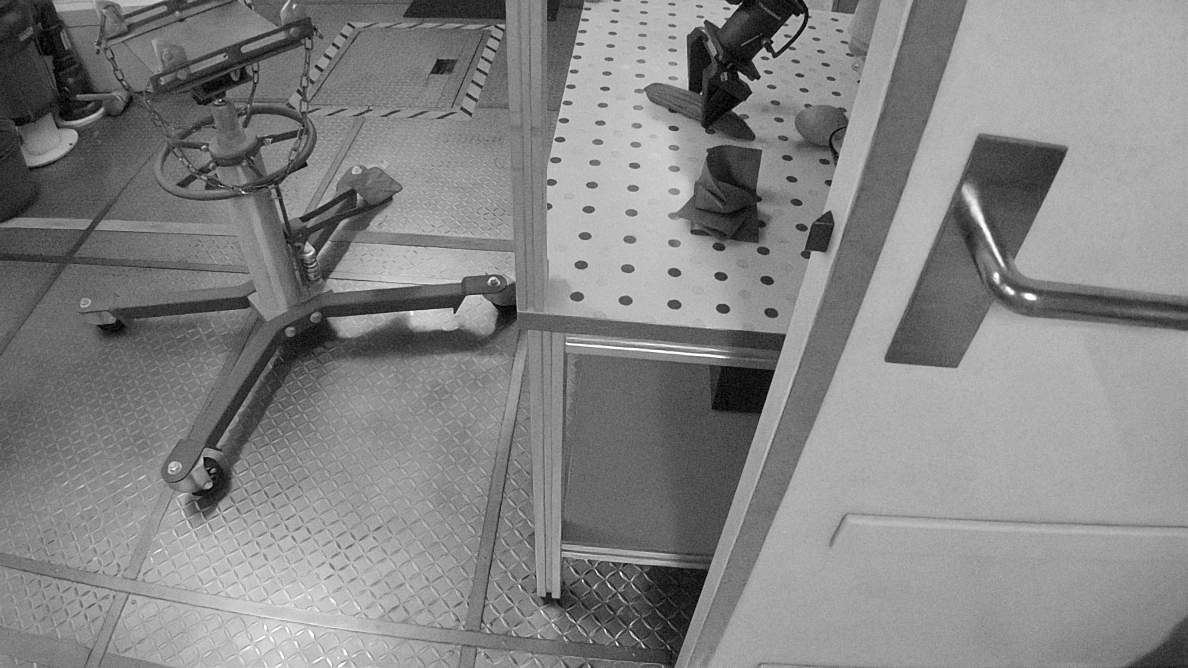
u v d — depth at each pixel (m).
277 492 1.508
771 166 1.030
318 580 1.379
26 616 1.285
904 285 0.514
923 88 0.404
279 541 1.432
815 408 0.610
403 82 2.700
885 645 0.949
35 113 2.248
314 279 1.762
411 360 1.764
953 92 0.407
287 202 2.188
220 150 1.432
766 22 0.967
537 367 0.902
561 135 1.073
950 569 0.792
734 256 0.895
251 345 1.652
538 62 0.613
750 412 1.377
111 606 1.313
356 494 1.512
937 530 0.714
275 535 1.440
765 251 0.902
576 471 1.284
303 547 1.425
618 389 1.410
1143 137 0.407
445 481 1.539
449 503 1.504
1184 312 0.414
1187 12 0.348
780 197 0.980
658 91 1.115
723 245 0.908
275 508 1.482
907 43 0.386
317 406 1.665
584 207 0.955
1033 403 0.588
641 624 1.336
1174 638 0.906
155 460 1.551
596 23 1.349
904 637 0.927
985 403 0.593
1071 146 0.420
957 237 0.473
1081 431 0.607
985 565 0.782
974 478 0.668
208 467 1.454
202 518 1.459
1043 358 0.550
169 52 1.110
